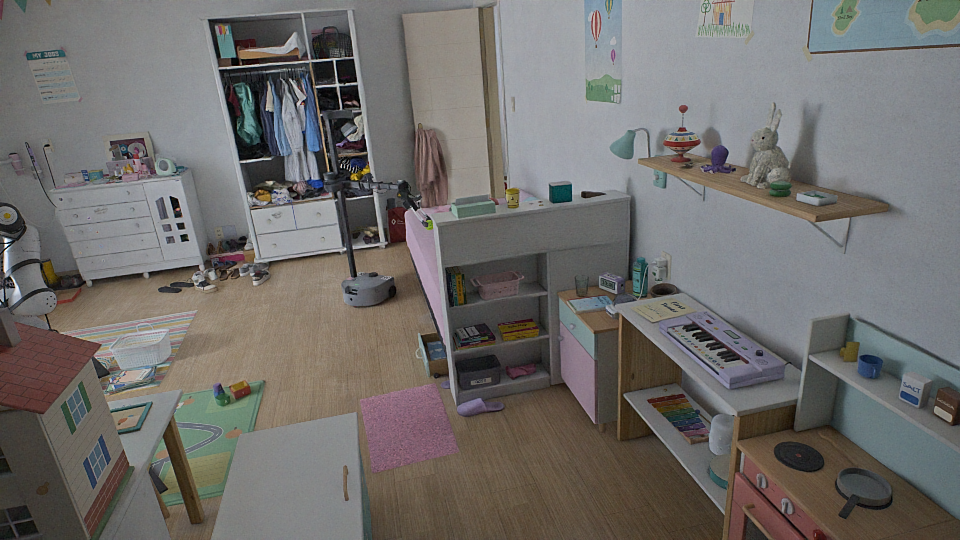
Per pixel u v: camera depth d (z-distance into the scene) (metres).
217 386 3.177
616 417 2.624
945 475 1.375
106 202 4.928
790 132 1.742
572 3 3.181
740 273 2.079
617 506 2.237
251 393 3.225
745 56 1.886
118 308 4.608
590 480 2.381
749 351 1.850
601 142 3.077
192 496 2.279
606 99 2.939
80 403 1.242
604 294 2.777
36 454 1.109
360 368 3.402
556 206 2.702
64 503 1.154
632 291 2.784
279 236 5.258
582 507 2.246
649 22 2.431
